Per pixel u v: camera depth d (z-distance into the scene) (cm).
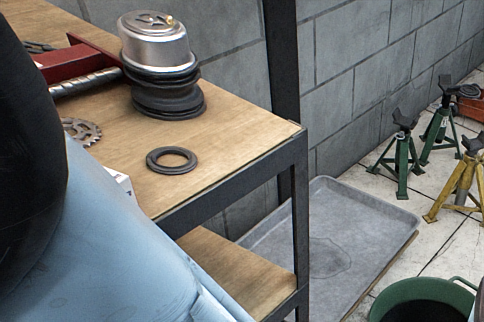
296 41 164.5
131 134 78.1
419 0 222.1
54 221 12.7
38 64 78.8
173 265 17.4
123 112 81.0
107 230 14.7
